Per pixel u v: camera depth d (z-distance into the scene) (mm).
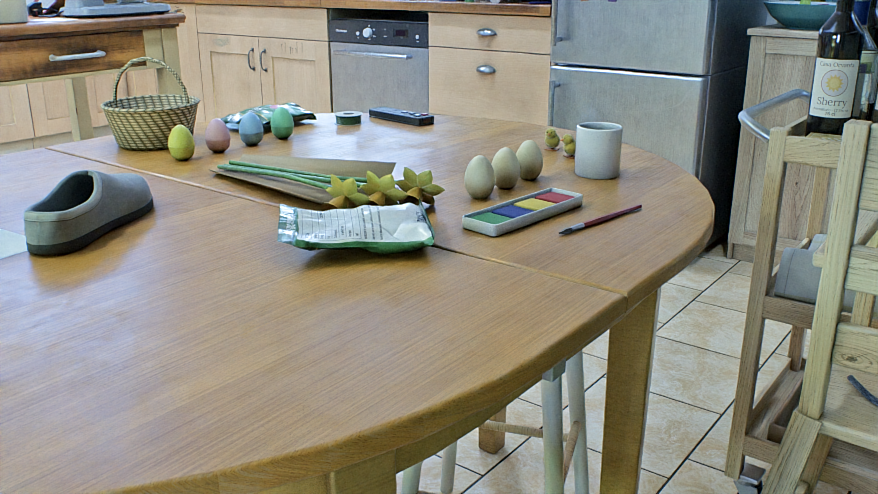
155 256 907
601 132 1203
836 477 1443
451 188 1180
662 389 2104
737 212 2949
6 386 624
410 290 811
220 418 581
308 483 634
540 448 1850
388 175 1035
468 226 991
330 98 3863
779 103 1544
